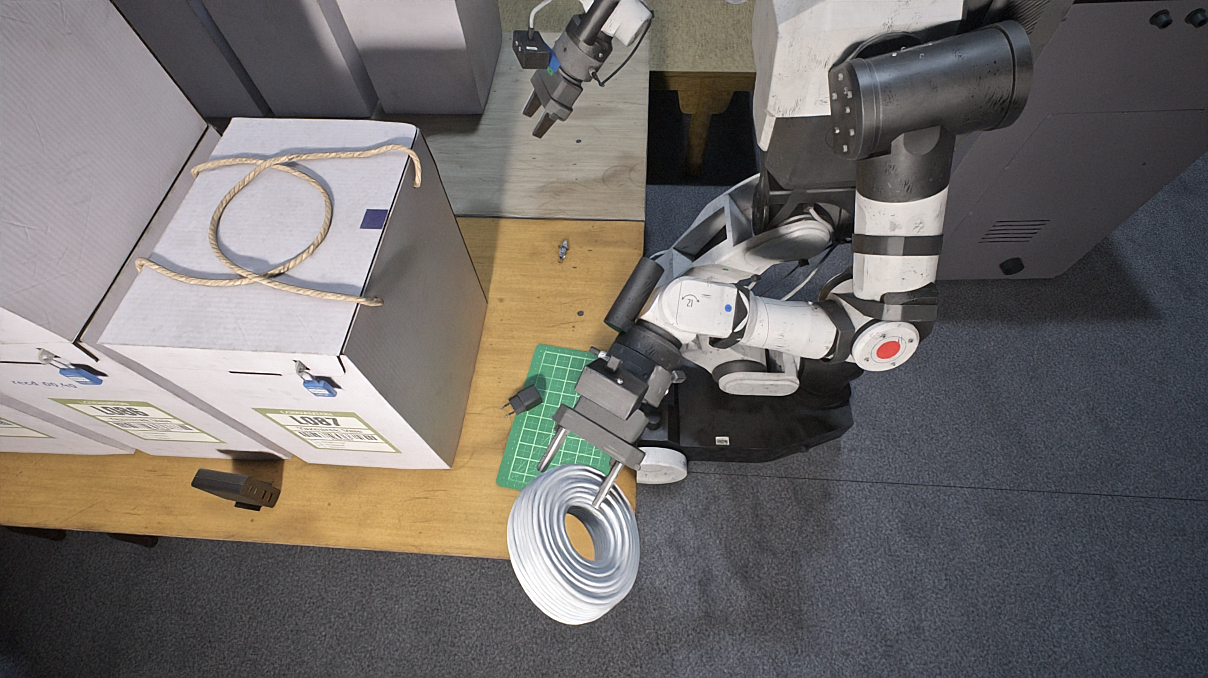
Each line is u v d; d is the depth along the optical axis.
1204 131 1.354
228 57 1.237
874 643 1.369
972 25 0.592
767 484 1.576
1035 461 1.581
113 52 0.576
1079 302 1.843
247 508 0.873
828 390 1.466
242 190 0.644
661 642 1.387
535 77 1.019
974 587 1.424
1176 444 1.591
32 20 0.497
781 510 1.539
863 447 1.621
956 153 1.458
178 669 1.396
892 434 1.637
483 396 0.960
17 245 0.490
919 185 0.549
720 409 1.516
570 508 0.637
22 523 0.877
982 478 1.563
